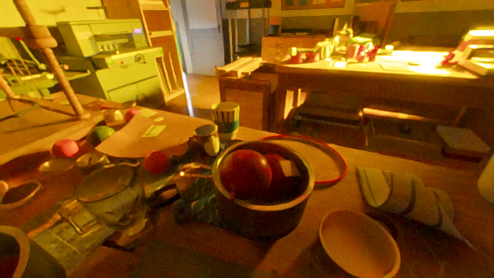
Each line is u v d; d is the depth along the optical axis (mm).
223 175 271
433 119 1874
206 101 3267
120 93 2412
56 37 2410
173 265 285
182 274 274
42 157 526
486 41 1341
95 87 2285
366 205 366
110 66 2044
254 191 262
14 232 227
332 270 251
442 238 309
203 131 507
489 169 350
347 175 435
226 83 1864
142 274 276
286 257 293
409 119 1877
